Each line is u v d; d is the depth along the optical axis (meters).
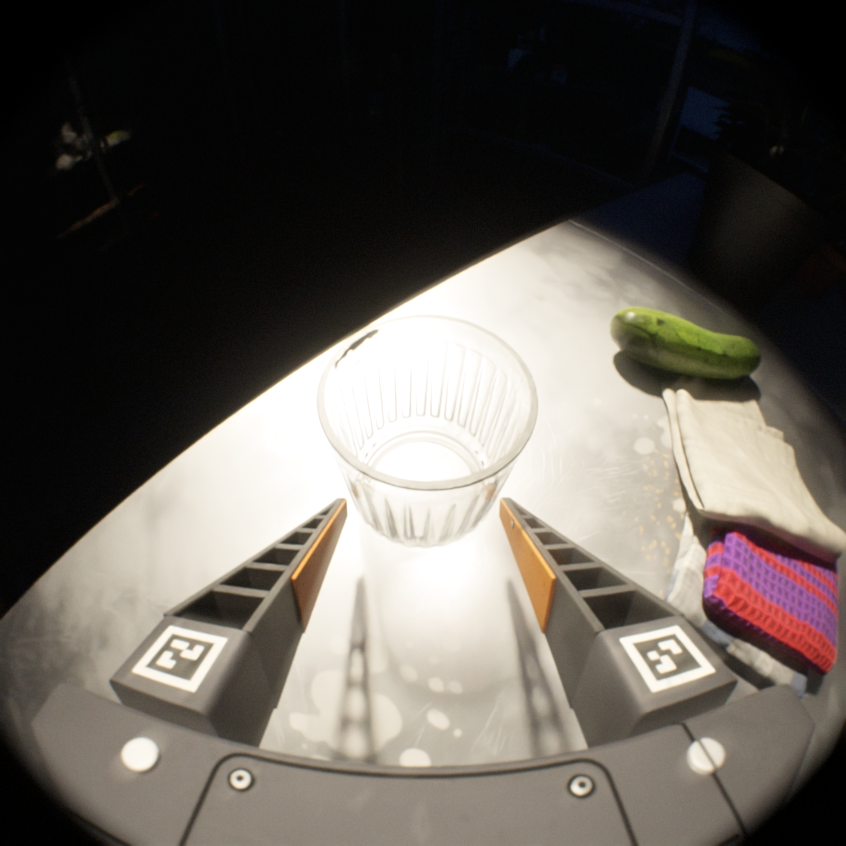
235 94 1.173
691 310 0.315
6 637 0.123
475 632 0.163
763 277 0.285
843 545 0.131
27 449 1.015
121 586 0.162
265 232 1.534
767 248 0.256
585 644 0.066
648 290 0.327
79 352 1.110
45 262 1.011
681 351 0.227
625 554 0.183
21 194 0.729
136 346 1.465
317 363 0.256
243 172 1.165
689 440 0.203
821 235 0.207
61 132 0.705
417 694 0.146
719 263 0.319
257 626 0.066
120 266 1.351
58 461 1.104
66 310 1.233
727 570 0.145
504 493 0.204
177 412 1.249
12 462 0.920
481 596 0.173
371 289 1.294
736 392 0.251
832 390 0.268
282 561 0.107
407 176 1.529
